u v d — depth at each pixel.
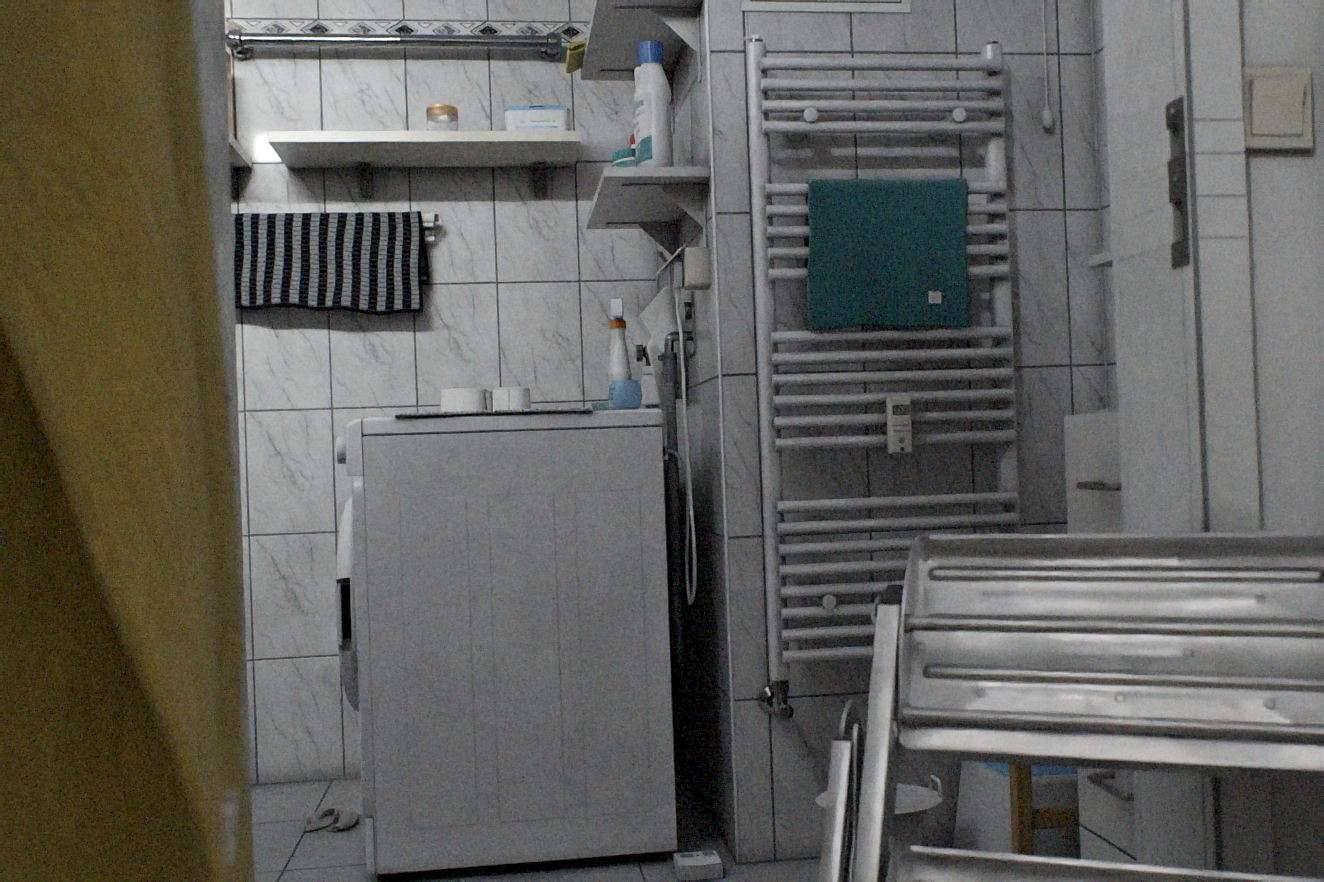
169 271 0.463
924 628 1.168
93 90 0.448
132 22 0.460
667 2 2.323
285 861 2.374
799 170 2.294
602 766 2.267
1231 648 1.112
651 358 2.680
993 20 2.348
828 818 1.076
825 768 2.286
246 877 0.558
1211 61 1.183
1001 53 2.261
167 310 0.461
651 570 2.284
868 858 1.050
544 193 3.050
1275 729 1.048
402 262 2.942
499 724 2.243
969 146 2.338
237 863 0.548
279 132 2.740
